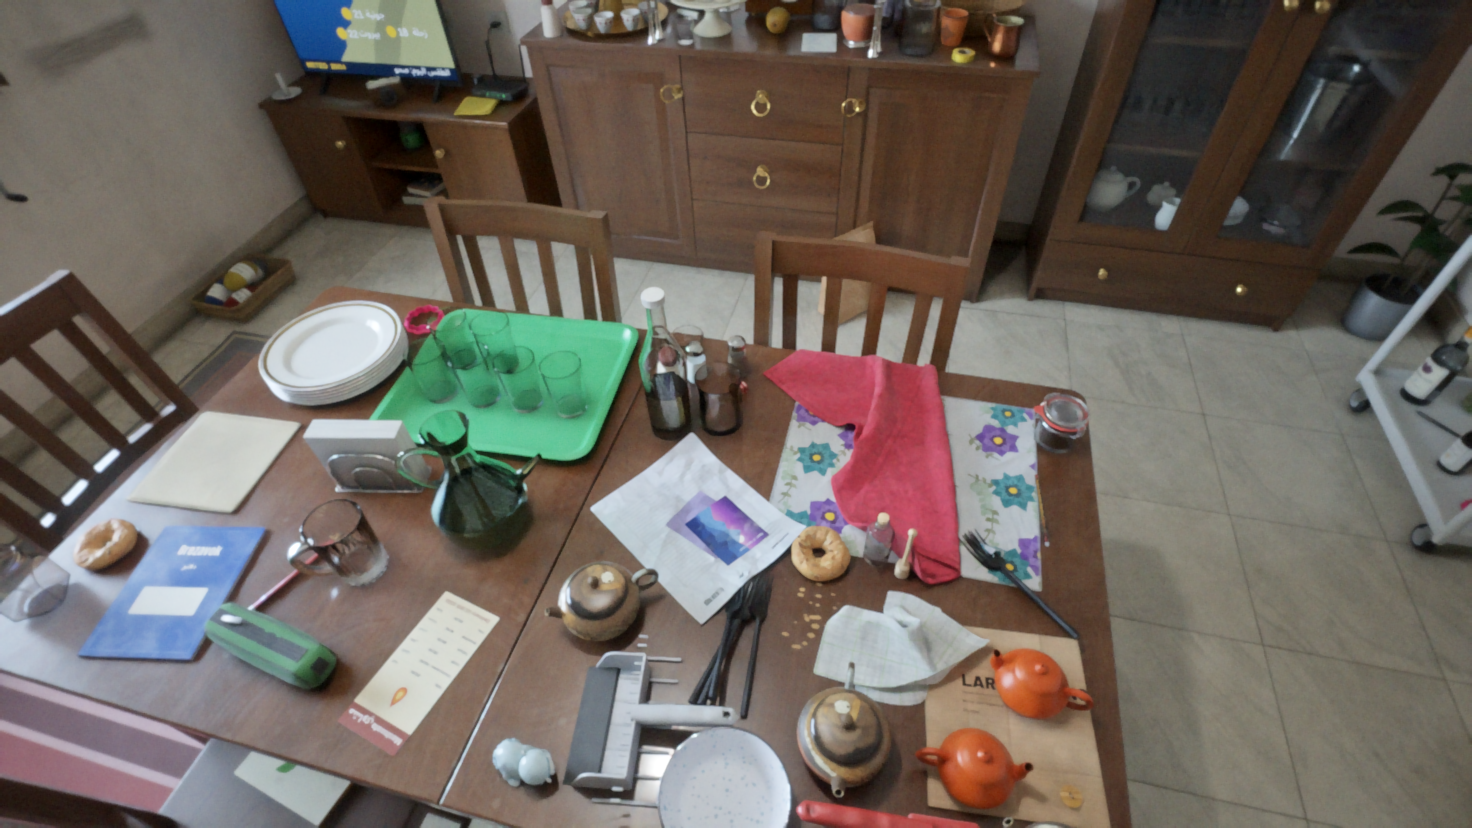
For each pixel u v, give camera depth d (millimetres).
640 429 1262
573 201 2771
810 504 1139
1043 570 1044
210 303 2730
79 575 1090
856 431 1209
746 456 1212
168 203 2639
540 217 1497
